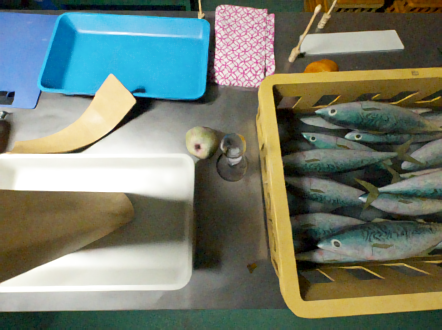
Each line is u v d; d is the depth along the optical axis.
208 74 0.371
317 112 0.282
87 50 0.378
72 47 0.376
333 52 0.380
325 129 0.327
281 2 1.515
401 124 0.265
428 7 1.069
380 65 0.380
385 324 1.006
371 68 0.378
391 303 0.190
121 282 0.231
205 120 0.348
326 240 0.237
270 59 0.366
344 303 0.189
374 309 0.188
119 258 0.263
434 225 0.245
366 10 1.088
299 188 0.294
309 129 0.326
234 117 0.350
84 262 0.261
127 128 0.342
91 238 0.208
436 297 0.192
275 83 0.247
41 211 0.156
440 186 0.246
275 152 0.225
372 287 0.208
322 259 0.259
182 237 0.270
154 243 0.268
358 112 0.263
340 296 0.195
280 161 0.223
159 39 0.386
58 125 0.342
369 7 1.061
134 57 0.375
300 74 0.251
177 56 0.377
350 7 1.060
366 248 0.222
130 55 0.376
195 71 0.369
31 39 0.381
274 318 1.007
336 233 0.242
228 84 0.361
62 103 0.352
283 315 1.011
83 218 0.193
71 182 0.287
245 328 0.995
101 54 0.376
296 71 0.374
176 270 0.253
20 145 0.298
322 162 0.287
